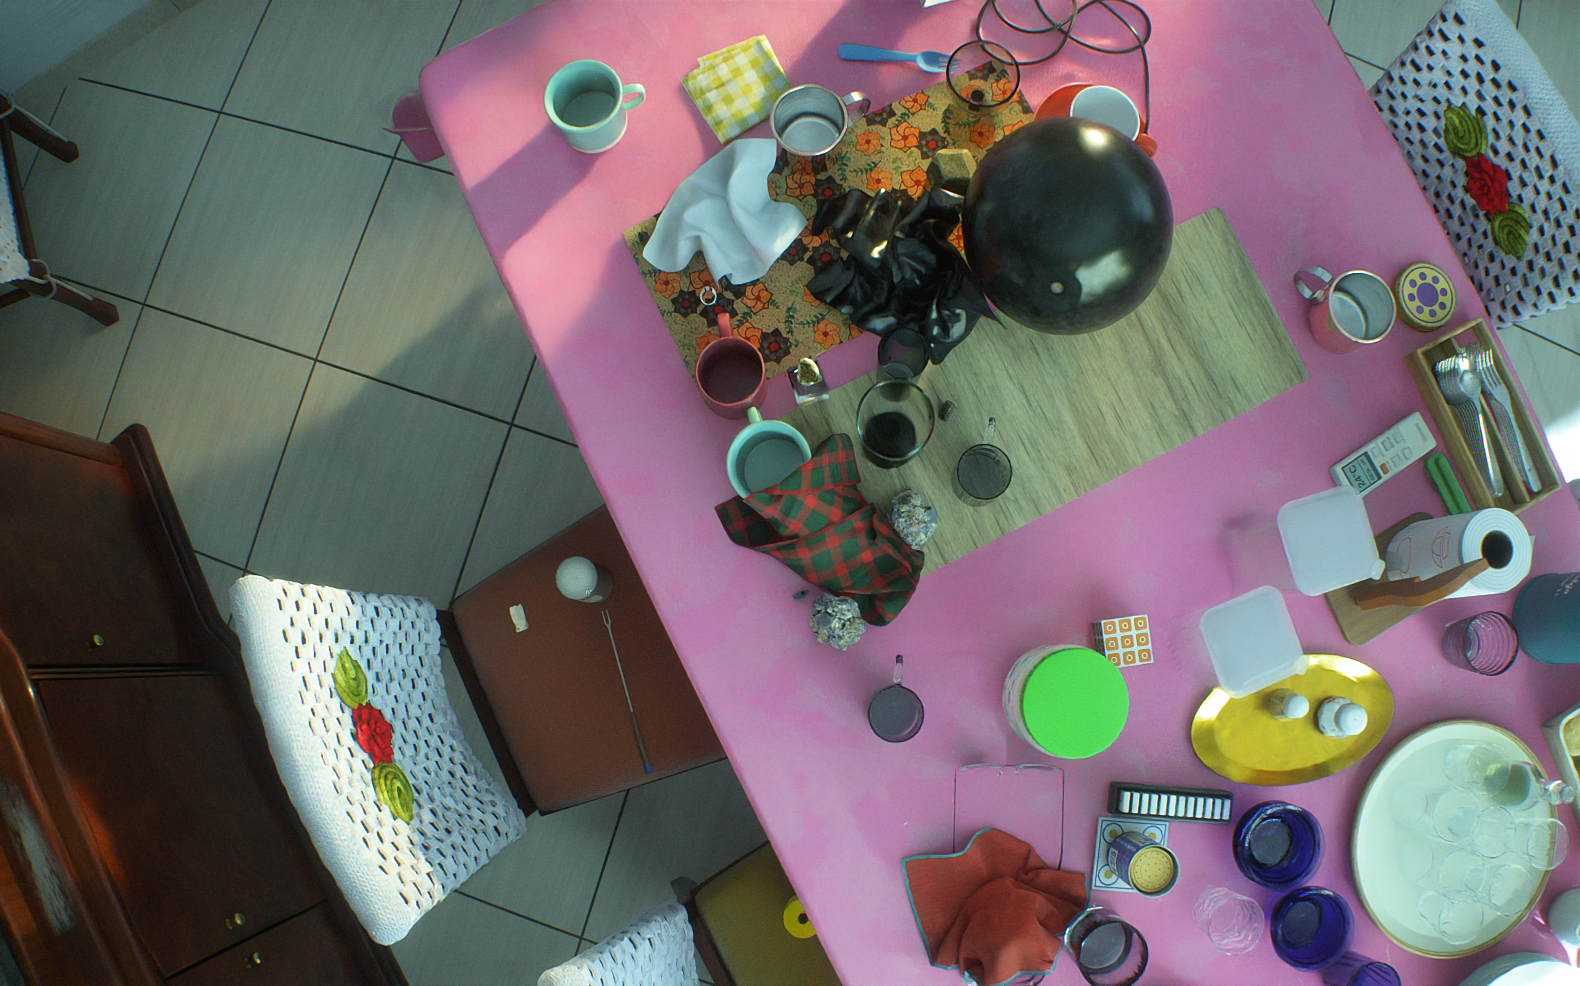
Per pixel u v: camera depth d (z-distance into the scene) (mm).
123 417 2410
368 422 2409
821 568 1583
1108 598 1623
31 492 1928
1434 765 1602
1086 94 1573
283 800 2319
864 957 1590
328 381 2413
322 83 2442
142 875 1719
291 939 2082
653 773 1921
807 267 1637
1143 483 1630
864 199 1625
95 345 2417
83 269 2425
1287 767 1609
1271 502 1629
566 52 1651
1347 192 1647
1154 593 1623
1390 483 1630
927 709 1616
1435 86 1642
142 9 2366
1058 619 1622
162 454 2406
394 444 2407
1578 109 2447
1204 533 1627
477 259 2424
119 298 2422
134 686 1951
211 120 2439
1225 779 1612
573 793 1913
